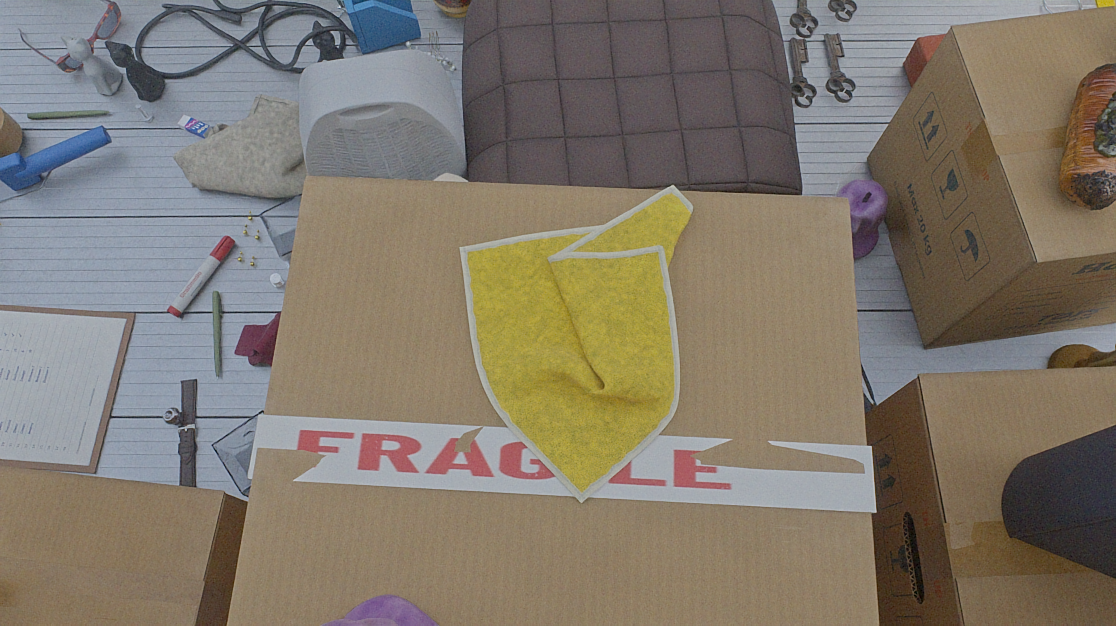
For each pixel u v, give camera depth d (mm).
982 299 1009
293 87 1350
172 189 1291
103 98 1350
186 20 1398
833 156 1289
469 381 649
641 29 1236
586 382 624
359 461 630
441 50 1367
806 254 681
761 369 649
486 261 681
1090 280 985
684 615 589
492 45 1244
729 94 1193
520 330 661
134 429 1163
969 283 1033
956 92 1004
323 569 605
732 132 1172
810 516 611
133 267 1246
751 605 590
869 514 611
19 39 1393
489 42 1249
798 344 655
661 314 659
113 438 1158
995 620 750
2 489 907
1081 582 759
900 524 880
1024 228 910
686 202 693
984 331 1134
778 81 1241
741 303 668
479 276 677
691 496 616
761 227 690
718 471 622
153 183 1295
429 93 1081
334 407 644
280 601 598
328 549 609
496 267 679
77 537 888
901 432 869
